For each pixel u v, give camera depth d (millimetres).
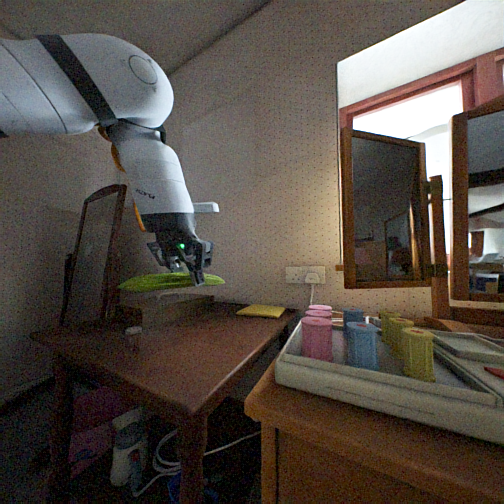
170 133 1087
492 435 136
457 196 418
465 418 143
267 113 790
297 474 174
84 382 896
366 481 149
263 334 405
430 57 647
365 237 394
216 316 567
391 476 142
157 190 216
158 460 485
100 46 151
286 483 180
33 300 956
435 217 433
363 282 383
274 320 520
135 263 1203
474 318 398
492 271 401
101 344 352
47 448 622
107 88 162
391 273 405
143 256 1165
